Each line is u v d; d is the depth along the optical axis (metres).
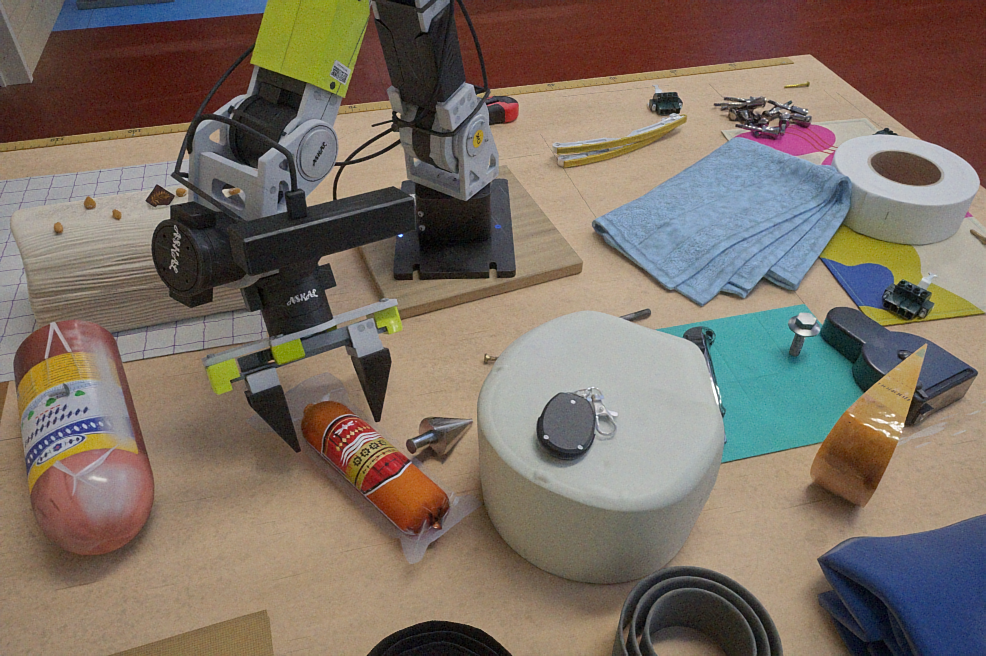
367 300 0.811
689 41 3.398
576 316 0.623
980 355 0.751
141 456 0.592
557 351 0.592
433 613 0.557
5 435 0.678
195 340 0.763
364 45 3.368
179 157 0.605
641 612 0.525
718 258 0.825
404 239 0.847
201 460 0.658
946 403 0.695
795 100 1.144
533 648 0.538
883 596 0.495
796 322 0.722
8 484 0.640
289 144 0.555
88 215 0.725
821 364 0.740
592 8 3.682
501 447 0.530
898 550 0.540
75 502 0.542
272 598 0.566
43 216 0.723
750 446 0.667
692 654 0.535
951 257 0.860
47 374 0.617
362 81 3.109
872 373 0.697
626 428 0.536
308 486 0.638
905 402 0.580
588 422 0.526
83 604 0.562
